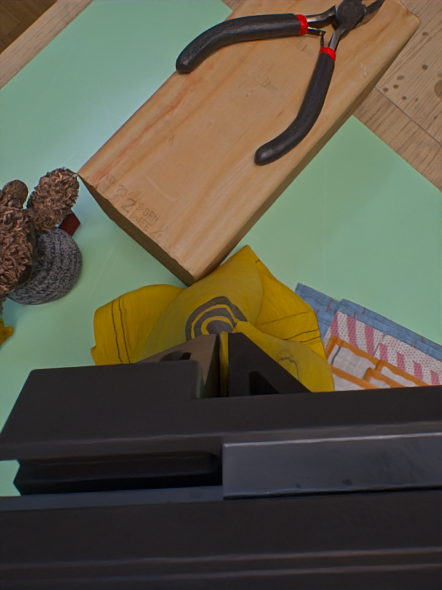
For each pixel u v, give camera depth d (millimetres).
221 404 68
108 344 300
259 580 51
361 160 335
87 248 314
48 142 320
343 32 238
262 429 63
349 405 65
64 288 279
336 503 54
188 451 71
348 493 58
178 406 68
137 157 231
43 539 53
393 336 310
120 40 332
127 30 333
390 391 67
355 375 297
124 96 327
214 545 51
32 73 324
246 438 64
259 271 304
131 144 231
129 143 231
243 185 235
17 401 72
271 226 325
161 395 70
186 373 74
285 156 238
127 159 230
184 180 232
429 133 343
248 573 51
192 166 233
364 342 304
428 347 313
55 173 240
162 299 284
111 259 314
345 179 332
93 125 323
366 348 303
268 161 229
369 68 247
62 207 244
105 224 316
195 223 231
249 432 63
